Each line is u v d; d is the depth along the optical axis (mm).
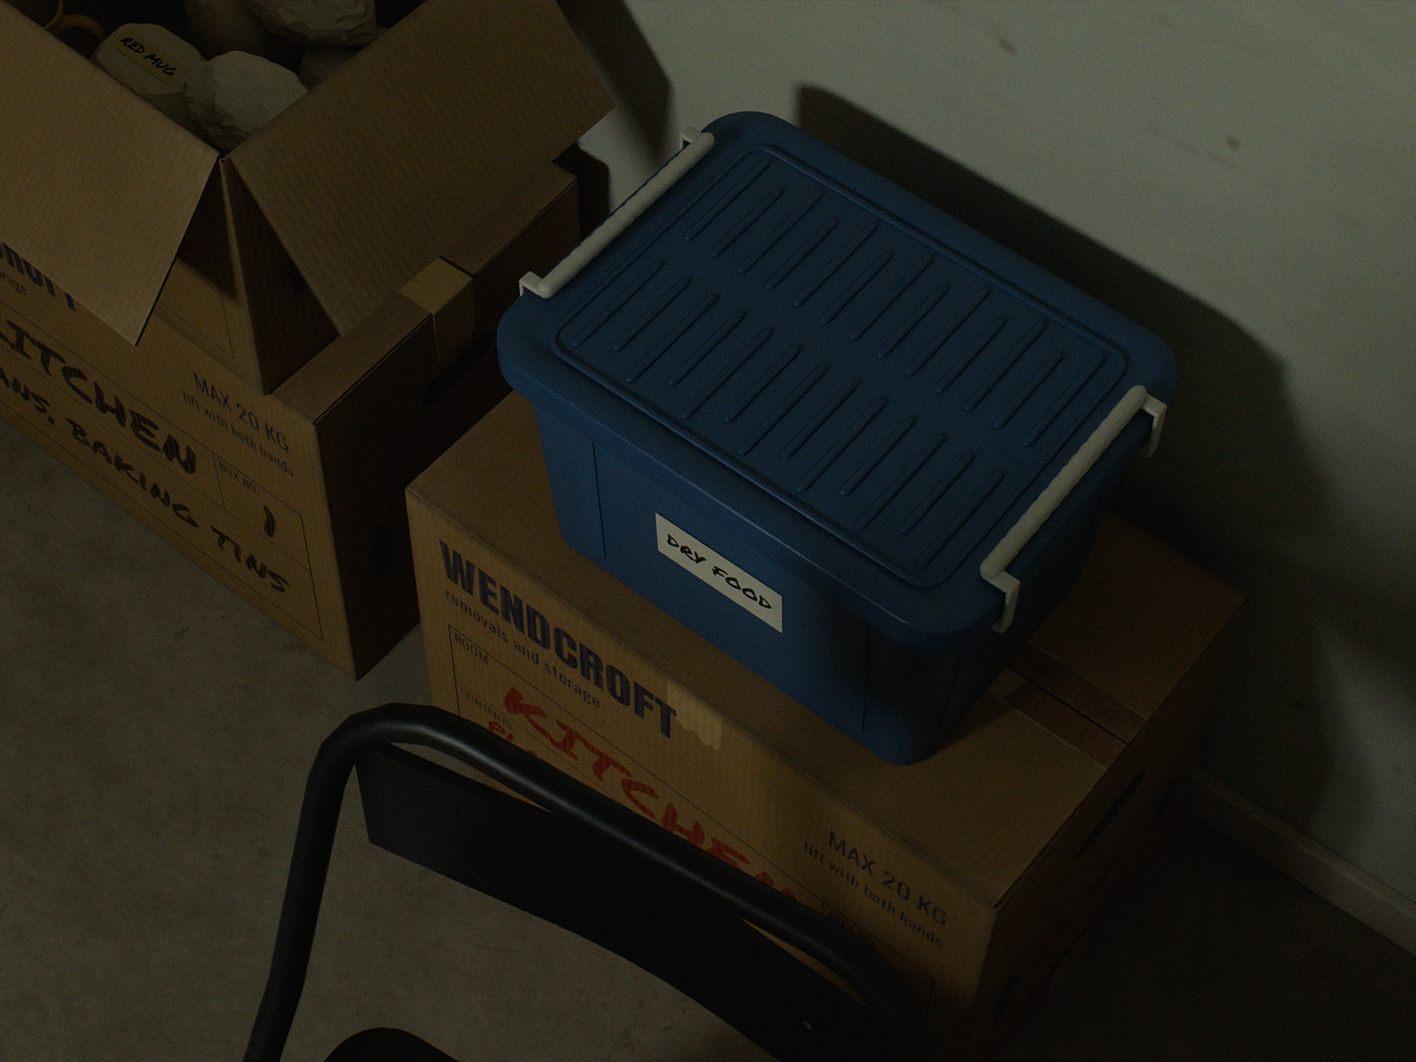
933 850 1751
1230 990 2063
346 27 2120
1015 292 1790
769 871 1933
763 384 1742
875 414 1723
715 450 1706
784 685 1832
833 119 1982
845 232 1836
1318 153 1648
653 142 2168
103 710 2293
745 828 1919
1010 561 1628
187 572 2394
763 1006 1377
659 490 1763
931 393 1735
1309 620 1935
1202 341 1835
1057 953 1993
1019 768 1793
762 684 1849
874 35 1890
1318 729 2007
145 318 1877
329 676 2313
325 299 1888
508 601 1972
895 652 1677
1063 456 1695
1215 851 2155
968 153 1895
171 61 2149
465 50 1970
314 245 1886
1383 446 1764
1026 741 1808
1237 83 1663
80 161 1916
